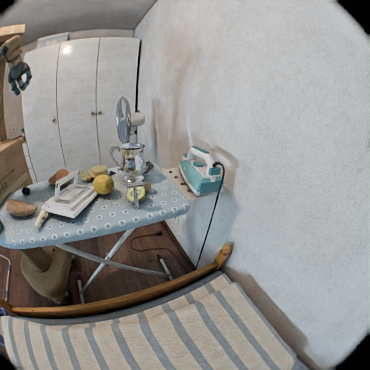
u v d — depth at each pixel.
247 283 0.604
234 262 0.685
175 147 1.044
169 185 0.566
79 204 0.378
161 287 0.553
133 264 1.121
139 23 1.261
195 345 0.312
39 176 1.477
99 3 0.590
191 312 0.430
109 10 0.793
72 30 0.991
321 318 0.203
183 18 0.580
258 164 0.498
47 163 1.476
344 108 0.175
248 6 0.242
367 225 0.147
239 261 0.651
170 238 1.410
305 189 0.346
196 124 0.781
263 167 0.480
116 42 1.142
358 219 0.180
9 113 1.142
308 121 0.293
